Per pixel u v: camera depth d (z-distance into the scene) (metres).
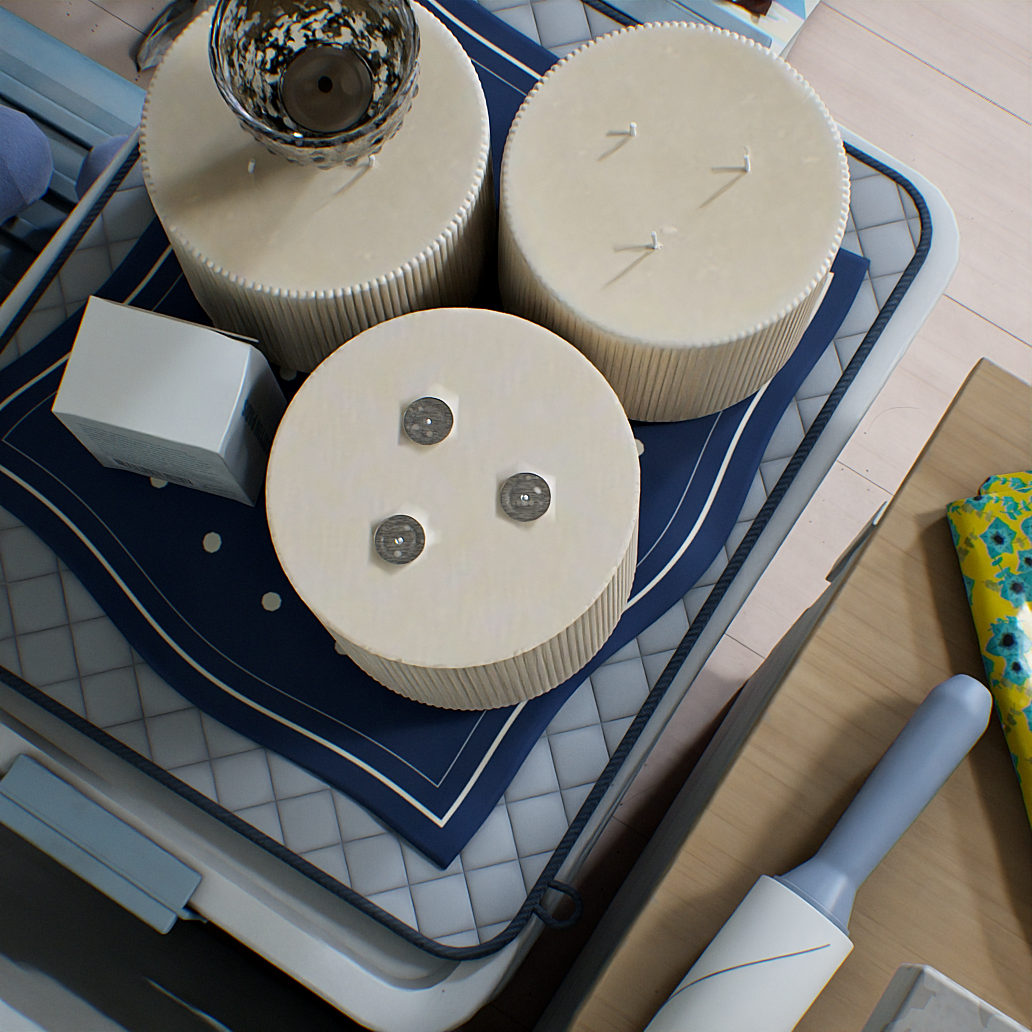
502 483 0.745
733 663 1.609
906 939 0.759
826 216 0.780
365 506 0.745
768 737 0.775
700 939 0.758
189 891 0.820
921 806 0.741
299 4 0.745
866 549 0.793
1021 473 0.799
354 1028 1.484
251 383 0.781
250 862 0.836
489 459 0.748
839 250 0.883
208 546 0.851
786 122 0.790
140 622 0.843
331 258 0.772
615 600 0.778
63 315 0.874
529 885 0.822
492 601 0.732
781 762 0.773
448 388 0.757
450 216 0.776
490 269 0.879
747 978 0.712
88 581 0.846
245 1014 1.188
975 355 1.669
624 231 0.778
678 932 0.759
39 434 0.861
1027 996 0.755
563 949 1.557
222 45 0.713
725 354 0.783
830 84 1.721
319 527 0.744
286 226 0.775
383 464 0.750
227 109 0.787
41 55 1.479
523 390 0.755
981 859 0.766
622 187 0.782
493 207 0.852
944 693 0.748
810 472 0.868
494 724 0.835
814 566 1.627
